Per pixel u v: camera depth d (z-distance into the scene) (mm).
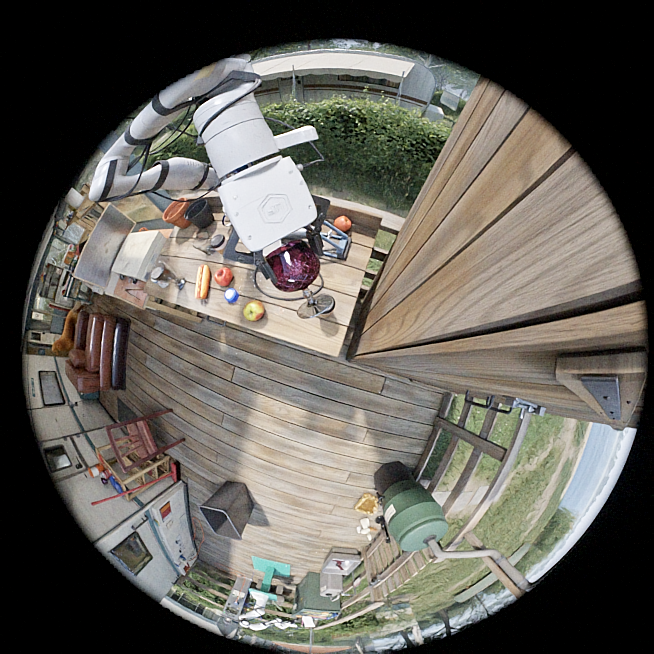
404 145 1351
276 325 663
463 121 111
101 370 1041
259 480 1431
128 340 1484
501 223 98
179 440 1351
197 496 1383
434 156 1470
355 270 682
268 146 112
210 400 1471
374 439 1484
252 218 173
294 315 666
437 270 233
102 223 400
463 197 165
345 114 1138
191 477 1401
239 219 166
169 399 1456
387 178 2196
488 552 319
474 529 1866
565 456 2048
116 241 631
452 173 199
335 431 1481
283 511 1411
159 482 1144
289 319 665
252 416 1473
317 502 1429
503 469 601
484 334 128
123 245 697
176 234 683
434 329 202
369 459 1470
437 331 193
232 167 114
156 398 1450
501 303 100
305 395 1495
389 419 1496
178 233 683
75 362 688
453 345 159
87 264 427
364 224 676
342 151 1752
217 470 1423
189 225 684
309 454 1463
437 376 423
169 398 1457
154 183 173
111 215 446
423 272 286
